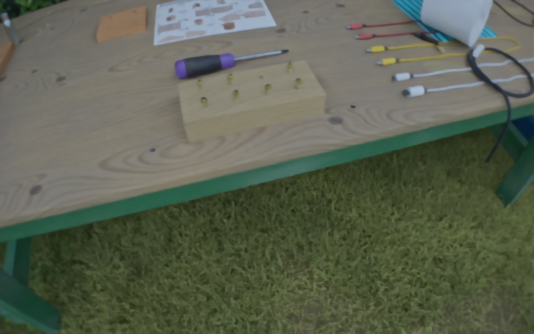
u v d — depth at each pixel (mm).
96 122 519
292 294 1070
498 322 962
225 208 1268
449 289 1022
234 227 1204
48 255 1112
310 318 1021
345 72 584
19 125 524
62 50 677
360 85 561
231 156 467
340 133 491
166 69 602
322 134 490
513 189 1184
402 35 671
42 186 438
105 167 459
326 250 1151
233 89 498
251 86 501
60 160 469
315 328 997
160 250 1141
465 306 1007
